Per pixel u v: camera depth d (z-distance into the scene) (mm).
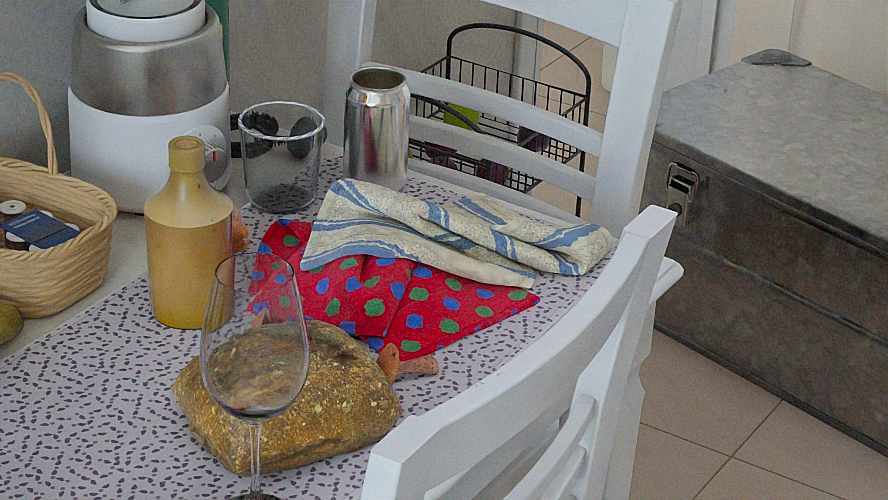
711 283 3133
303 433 1581
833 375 3001
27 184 1900
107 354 1748
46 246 1804
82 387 1701
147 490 1579
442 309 1808
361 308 1777
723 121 3144
